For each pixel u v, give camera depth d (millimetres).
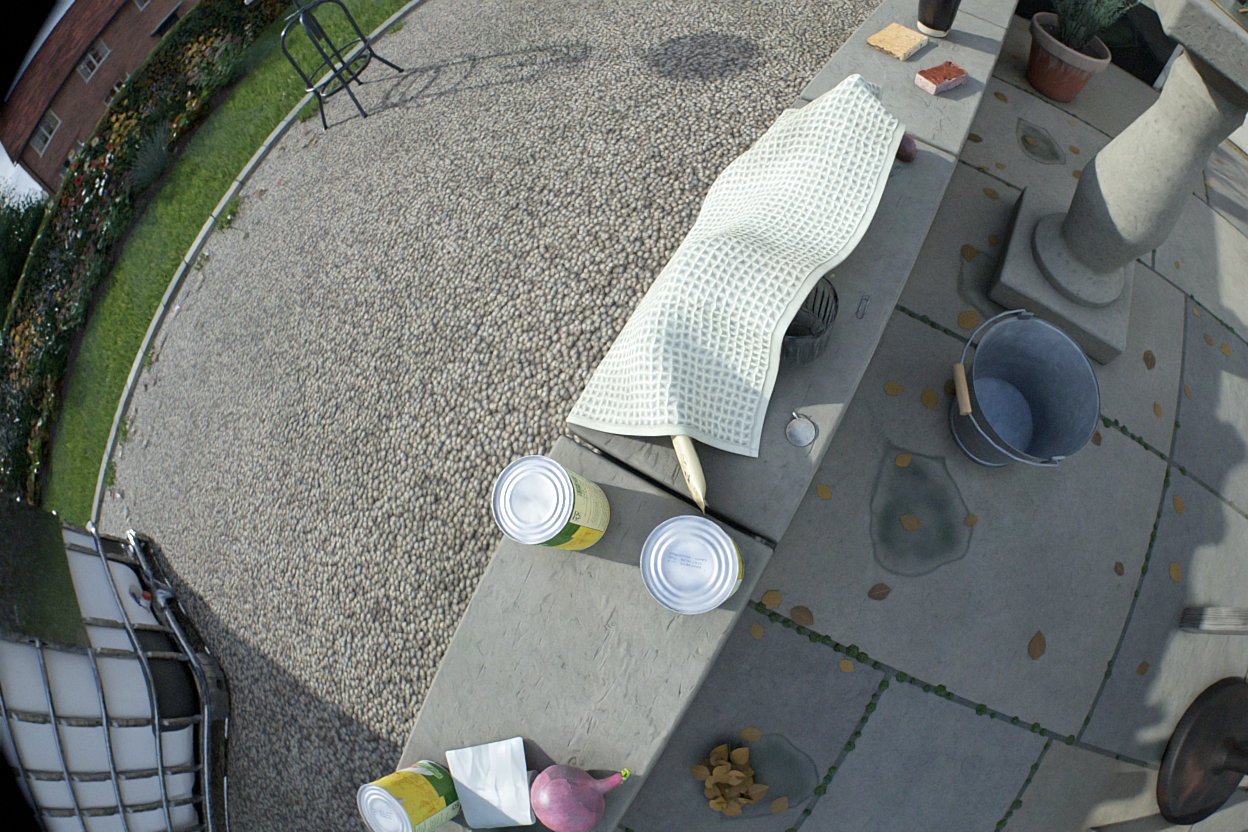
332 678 853
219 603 901
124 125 1263
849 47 682
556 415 1009
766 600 982
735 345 473
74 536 523
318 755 789
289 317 1154
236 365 1127
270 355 1120
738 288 444
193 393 1119
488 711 432
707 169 1177
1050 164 1286
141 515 994
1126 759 808
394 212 1227
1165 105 554
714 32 1379
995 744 863
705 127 1225
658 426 453
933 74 630
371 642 881
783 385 517
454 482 978
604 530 480
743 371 488
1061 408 924
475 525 951
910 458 1049
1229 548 926
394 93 1458
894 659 936
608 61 1358
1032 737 858
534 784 366
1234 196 1275
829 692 923
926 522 1011
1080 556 965
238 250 1302
